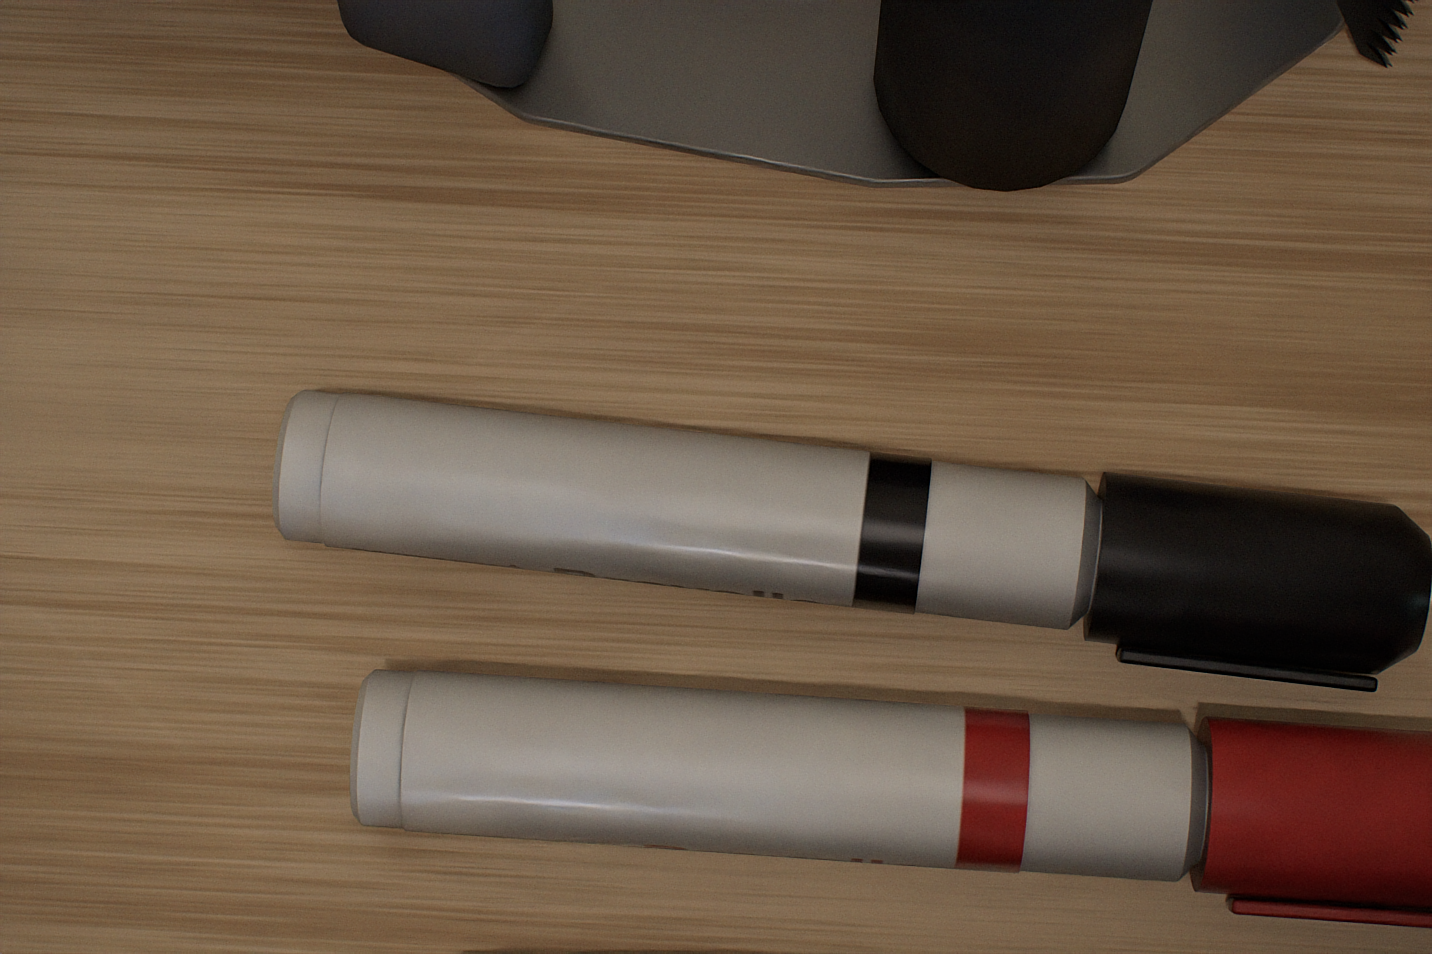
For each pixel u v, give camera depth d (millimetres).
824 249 394
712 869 365
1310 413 386
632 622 376
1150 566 359
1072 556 360
